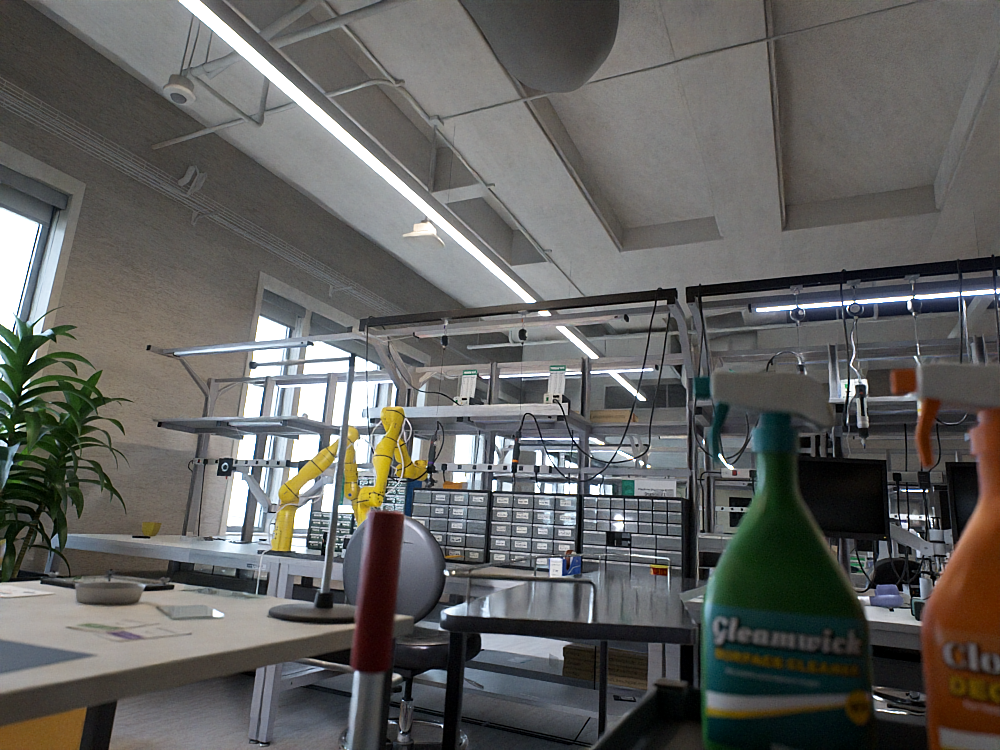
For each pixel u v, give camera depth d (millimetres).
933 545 2629
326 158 4893
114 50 3866
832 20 3617
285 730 3114
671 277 6733
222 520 5280
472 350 8922
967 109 4090
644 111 4500
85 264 4363
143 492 4677
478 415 3366
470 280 7170
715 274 6584
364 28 3564
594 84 4260
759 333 7706
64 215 4280
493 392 3806
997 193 4784
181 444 4979
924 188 5192
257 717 2918
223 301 5400
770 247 5897
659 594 1434
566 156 4745
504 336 10541
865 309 7245
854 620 410
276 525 3200
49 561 3803
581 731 3175
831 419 450
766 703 410
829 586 419
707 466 3222
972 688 372
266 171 5904
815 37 3746
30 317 4129
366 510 2974
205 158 5294
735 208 5244
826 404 454
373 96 4604
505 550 3369
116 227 4573
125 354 4595
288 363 1063
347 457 3352
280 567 3062
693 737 472
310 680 3145
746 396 475
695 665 2954
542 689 3060
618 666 3256
